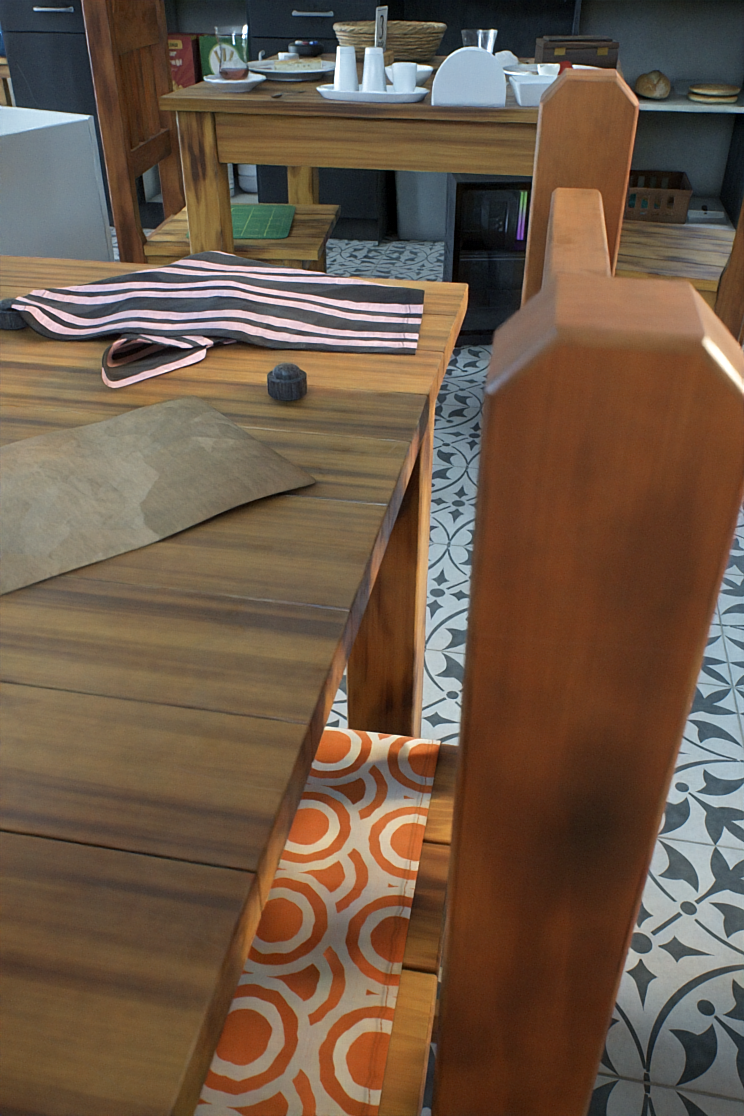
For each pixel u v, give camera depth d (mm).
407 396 557
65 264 781
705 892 1161
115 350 608
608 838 214
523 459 165
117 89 1808
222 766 306
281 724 323
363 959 586
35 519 430
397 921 609
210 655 354
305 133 1635
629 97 444
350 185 3517
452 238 2563
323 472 477
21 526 425
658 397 155
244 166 3798
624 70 3622
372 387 568
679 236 2035
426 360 605
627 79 3637
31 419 528
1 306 642
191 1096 231
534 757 204
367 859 650
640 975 1067
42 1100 218
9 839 281
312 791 701
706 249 1949
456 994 257
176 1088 221
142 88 1987
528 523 172
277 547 417
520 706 197
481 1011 260
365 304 681
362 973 578
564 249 338
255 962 584
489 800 214
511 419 162
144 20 1967
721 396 153
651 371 153
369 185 3504
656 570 173
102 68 1789
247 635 364
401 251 3561
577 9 3092
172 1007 237
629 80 3637
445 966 254
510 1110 285
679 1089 962
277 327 636
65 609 378
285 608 379
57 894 265
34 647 358
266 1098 515
